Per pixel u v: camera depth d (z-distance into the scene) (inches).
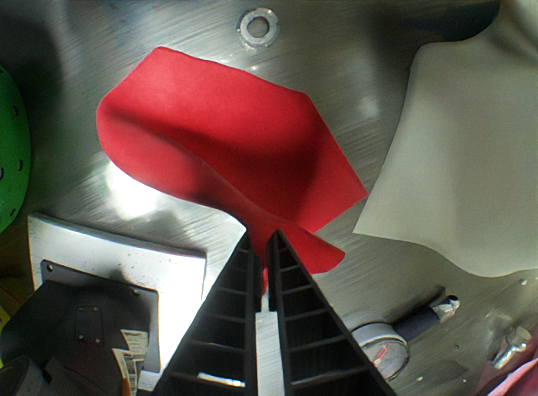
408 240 9.37
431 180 8.85
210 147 7.50
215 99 7.28
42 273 6.01
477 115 6.72
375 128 8.62
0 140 4.45
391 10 8.27
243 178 7.80
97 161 6.79
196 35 7.07
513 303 11.52
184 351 2.19
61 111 6.31
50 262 6.14
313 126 8.12
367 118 8.52
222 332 2.68
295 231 4.44
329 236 8.71
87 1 6.04
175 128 7.17
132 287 6.86
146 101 6.90
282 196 8.16
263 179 7.97
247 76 7.37
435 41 8.75
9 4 5.11
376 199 8.88
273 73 7.72
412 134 8.71
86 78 6.41
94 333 4.96
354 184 8.63
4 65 5.44
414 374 10.57
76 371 3.70
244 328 2.61
